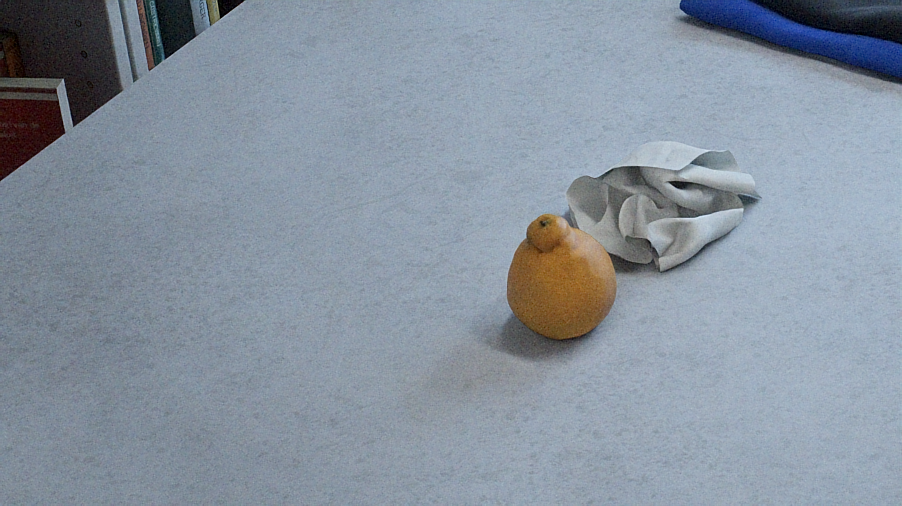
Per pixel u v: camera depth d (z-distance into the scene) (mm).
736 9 2025
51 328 1740
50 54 2421
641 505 1547
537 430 1615
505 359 1681
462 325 1716
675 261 1750
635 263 1766
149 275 1788
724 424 1609
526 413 1630
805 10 2010
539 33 2050
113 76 2393
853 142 1883
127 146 1937
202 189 1879
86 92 2421
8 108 2342
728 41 2021
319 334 1716
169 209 1859
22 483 1599
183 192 1877
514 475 1578
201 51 2056
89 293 1773
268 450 1613
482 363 1678
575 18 2067
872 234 1780
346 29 2073
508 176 1871
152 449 1621
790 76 1970
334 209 1846
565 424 1618
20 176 1909
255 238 1820
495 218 1824
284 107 1973
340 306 1743
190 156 1920
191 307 1752
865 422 1603
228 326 1730
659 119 1927
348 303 1745
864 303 1711
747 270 1751
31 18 2410
